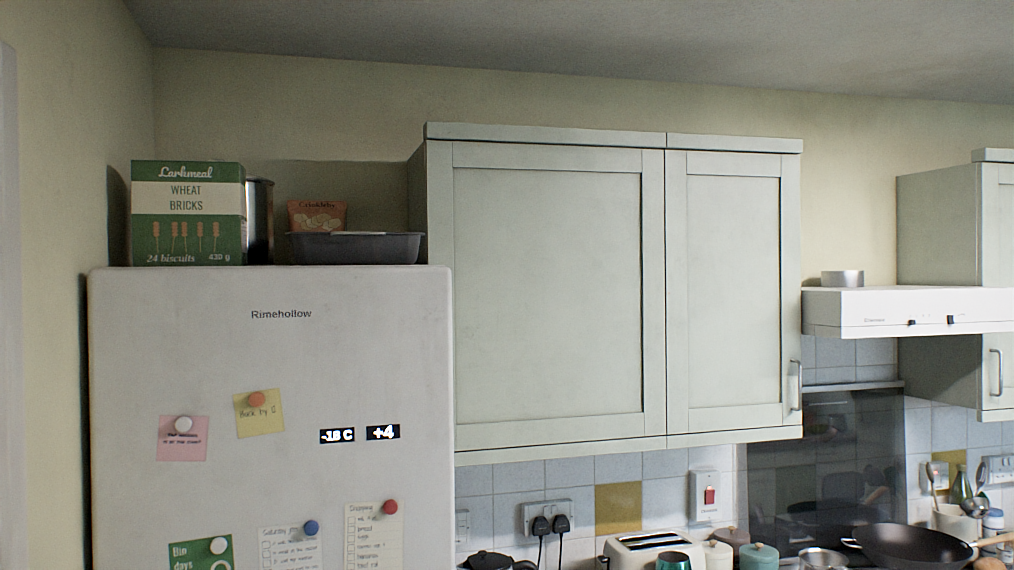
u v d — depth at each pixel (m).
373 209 1.932
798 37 1.768
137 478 1.189
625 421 1.792
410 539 1.313
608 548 1.955
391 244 1.425
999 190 2.118
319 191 1.894
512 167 1.706
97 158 1.293
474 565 1.748
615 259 1.789
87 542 1.202
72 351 1.140
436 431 1.324
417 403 1.314
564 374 1.756
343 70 1.907
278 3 1.511
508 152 1.703
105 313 1.174
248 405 1.235
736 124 2.229
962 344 2.159
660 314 1.815
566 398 1.758
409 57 1.894
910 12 1.605
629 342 1.801
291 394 1.254
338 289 1.274
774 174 1.901
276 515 1.249
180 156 1.802
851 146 2.345
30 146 0.980
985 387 2.101
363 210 1.925
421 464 1.317
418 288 1.312
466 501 2.003
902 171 2.401
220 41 1.749
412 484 1.313
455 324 1.681
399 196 1.950
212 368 1.219
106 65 1.361
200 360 1.214
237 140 1.838
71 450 1.128
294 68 1.873
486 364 1.702
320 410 1.267
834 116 2.326
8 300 0.861
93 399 1.171
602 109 2.108
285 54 1.857
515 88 2.036
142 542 1.192
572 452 1.755
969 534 2.238
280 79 1.864
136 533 1.190
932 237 2.257
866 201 2.363
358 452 1.286
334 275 1.272
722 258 1.870
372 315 1.290
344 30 1.681
